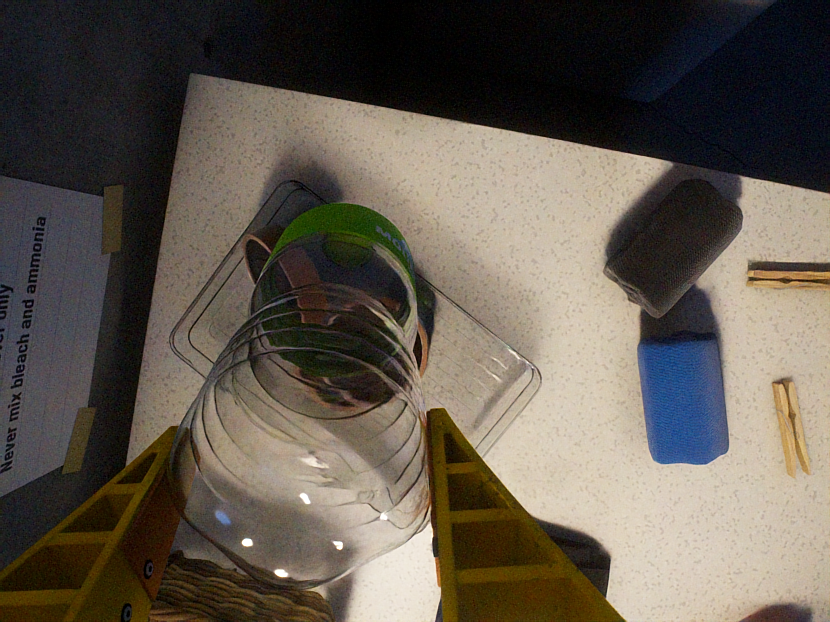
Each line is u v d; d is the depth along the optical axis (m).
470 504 0.138
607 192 0.436
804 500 0.441
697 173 0.430
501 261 0.445
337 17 0.906
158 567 0.135
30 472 0.387
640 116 1.270
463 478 0.133
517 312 0.447
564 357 0.447
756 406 0.439
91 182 0.393
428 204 0.446
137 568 0.125
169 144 0.486
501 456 0.455
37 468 0.394
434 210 0.446
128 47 0.402
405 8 1.291
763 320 0.434
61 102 0.348
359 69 1.136
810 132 1.246
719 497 0.445
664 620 0.455
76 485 0.449
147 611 0.130
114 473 0.505
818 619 0.446
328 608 0.459
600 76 1.135
